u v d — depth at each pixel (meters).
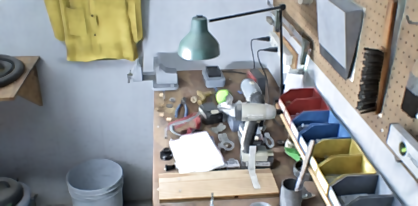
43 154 2.633
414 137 1.018
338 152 1.396
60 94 2.468
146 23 2.333
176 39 2.390
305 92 1.714
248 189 1.494
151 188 2.827
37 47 2.332
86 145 2.634
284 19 1.926
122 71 2.442
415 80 0.963
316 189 1.529
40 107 2.492
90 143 2.631
